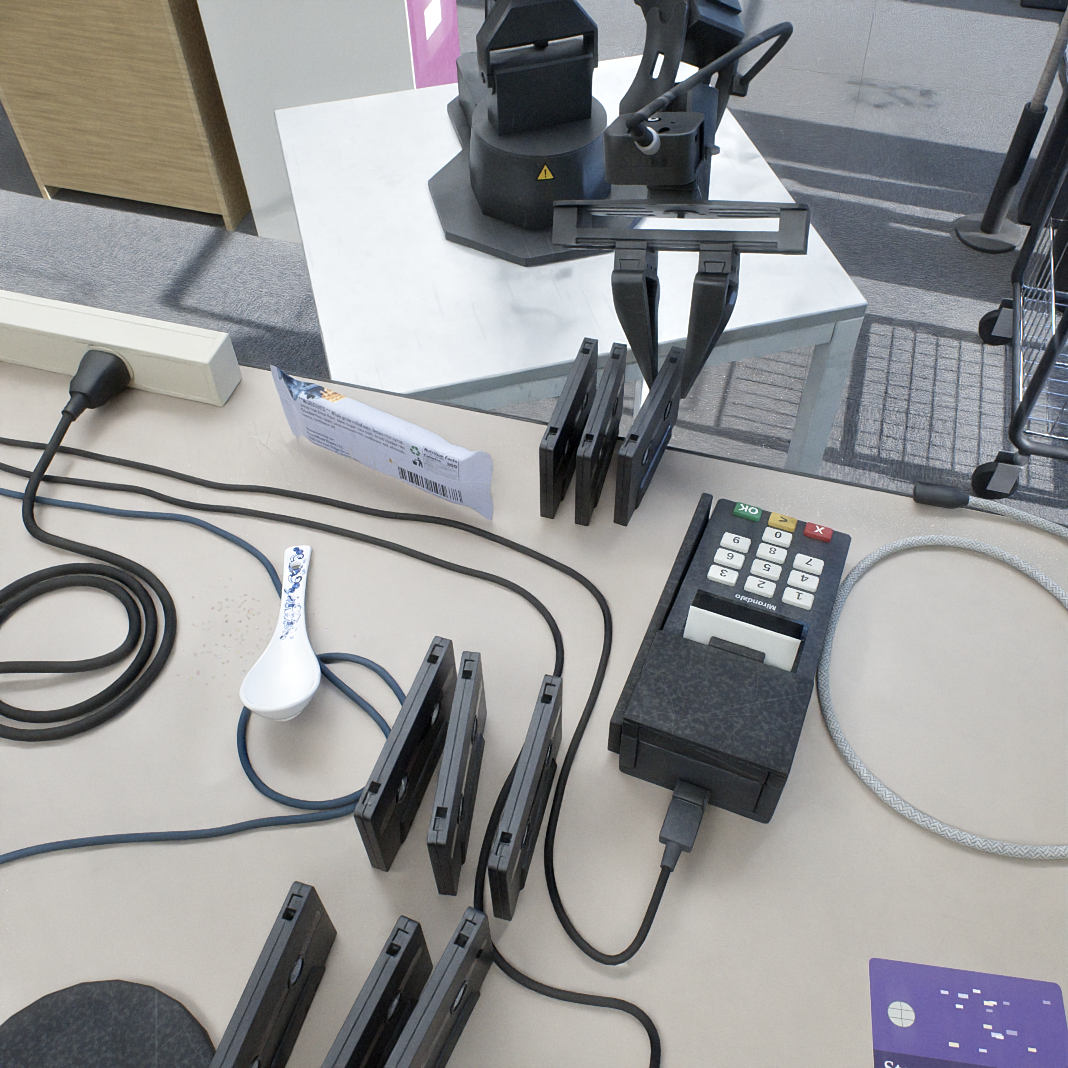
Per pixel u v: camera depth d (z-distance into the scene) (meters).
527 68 0.895
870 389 2.030
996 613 0.603
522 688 0.577
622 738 0.512
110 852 0.522
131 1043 0.456
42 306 0.721
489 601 0.613
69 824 0.532
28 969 0.488
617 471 0.610
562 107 0.933
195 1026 0.464
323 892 0.508
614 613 0.607
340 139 1.084
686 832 0.501
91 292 2.247
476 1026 0.470
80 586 0.624
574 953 0.489
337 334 0.896
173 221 2.402
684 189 0.593
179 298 2.230
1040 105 2.077
